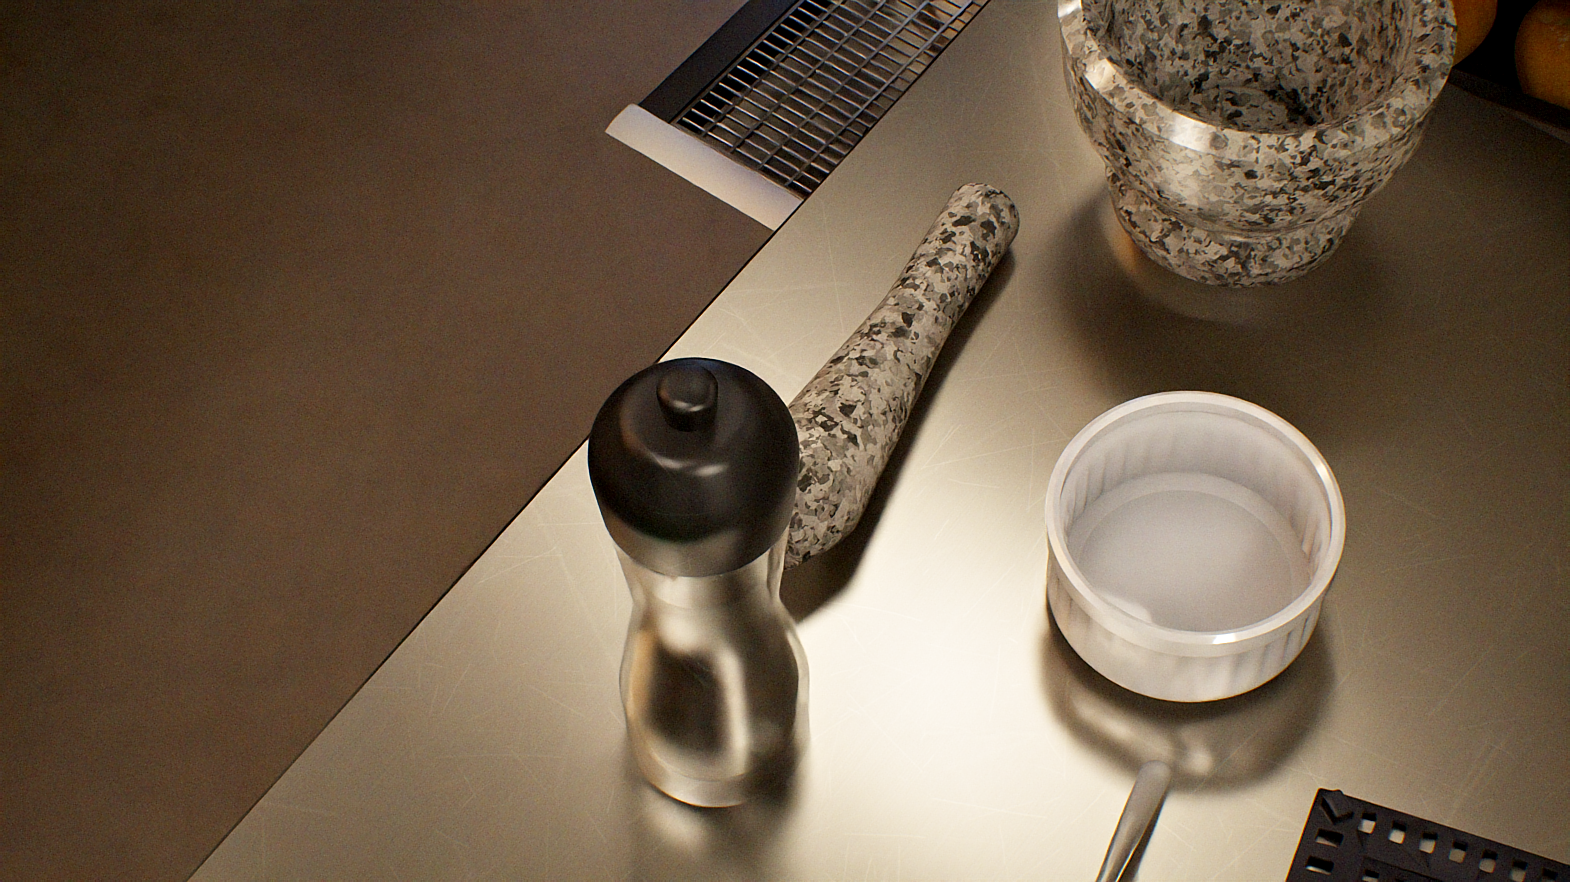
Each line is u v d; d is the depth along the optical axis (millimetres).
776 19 2236
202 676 1905
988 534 881
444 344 2063
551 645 863
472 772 838
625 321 2069
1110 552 866
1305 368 914
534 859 821
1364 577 866
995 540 880
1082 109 889
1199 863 812
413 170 2162
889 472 896
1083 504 864
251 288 2101
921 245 920
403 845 824
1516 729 832
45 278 2115
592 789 834
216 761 1866
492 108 2196
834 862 817
